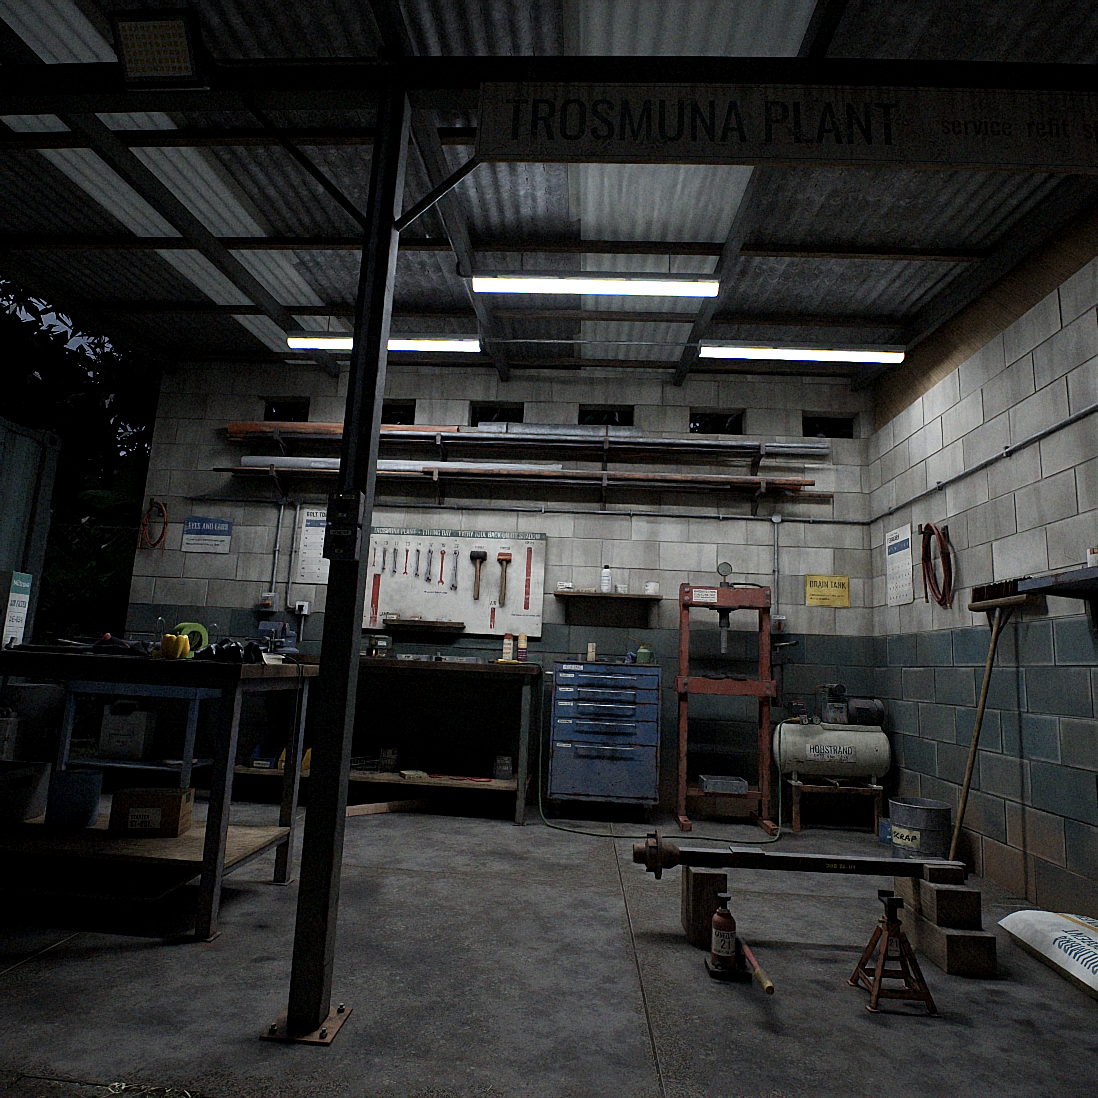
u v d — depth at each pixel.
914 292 3.738
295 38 2.206
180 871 2.490
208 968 1.933
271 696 4.752
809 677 4.594
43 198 3.170
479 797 4.570
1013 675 3.086
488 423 4.847
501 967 2.050
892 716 4.275
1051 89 1.947
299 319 4.476
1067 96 1.913
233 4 2.085
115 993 1.756
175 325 4.639
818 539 4.744
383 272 1.949
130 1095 1.357
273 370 5.155
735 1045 1.668
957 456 3.640
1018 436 3.116
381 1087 1.435
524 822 3.955
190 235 3.159
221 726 2.227
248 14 2.106
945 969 2.138
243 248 3.461
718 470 4.860
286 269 3.778
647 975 2.042
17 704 4.436
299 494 4.978
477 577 4.731
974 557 3.438
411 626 4.742
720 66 2.009
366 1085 1.439
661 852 2.365
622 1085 1.485
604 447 4.654
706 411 5.024
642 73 2.017
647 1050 1.630
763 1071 1.560
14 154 2.832
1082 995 1.998
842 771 4.135
